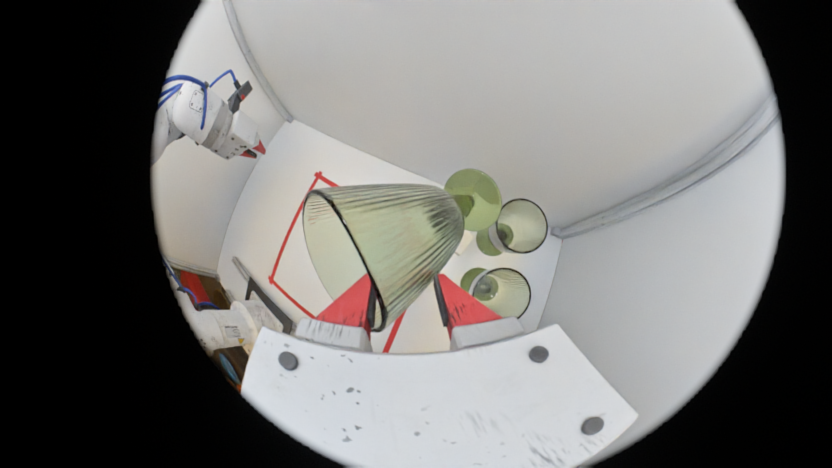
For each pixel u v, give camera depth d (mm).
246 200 323
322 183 399
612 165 200
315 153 428
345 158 436
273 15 127
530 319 338
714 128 80
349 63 205
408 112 260
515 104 189
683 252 118
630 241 220
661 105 110
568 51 120
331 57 200
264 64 244
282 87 312
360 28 153
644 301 141
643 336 109
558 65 135
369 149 426
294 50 196
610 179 221
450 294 83
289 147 420
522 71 153
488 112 212
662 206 179
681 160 135
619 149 176
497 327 61
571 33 107
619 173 204
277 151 407
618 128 156
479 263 383
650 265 162
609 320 178
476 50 151
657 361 65
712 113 74
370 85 233
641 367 78
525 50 135
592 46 107
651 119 127
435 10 125
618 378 93
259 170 370
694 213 119
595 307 220
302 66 229
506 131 228
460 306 75
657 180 179
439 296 82
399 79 210
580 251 338
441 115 244
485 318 68
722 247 63
